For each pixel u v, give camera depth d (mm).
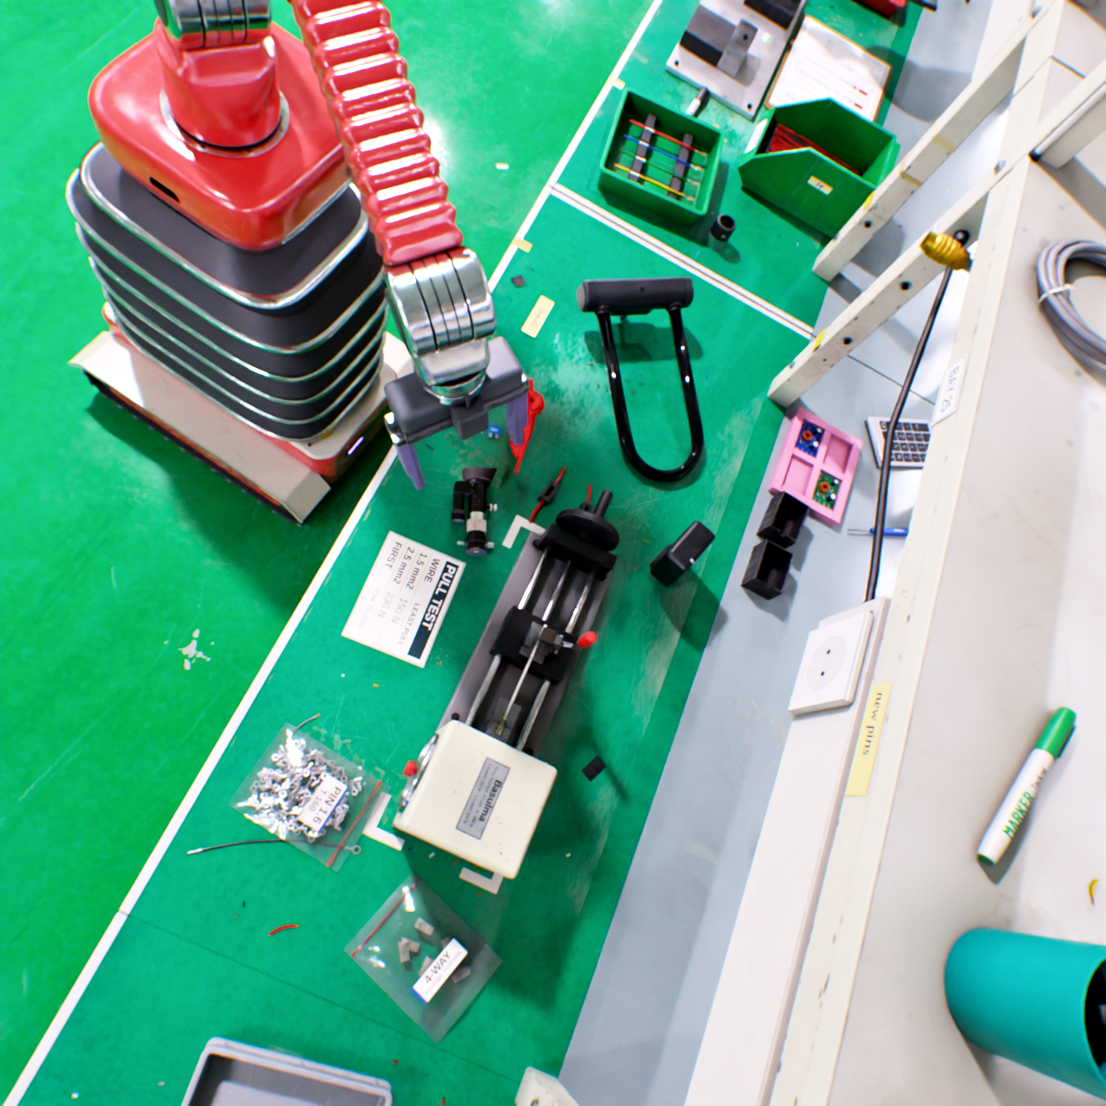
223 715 1622
